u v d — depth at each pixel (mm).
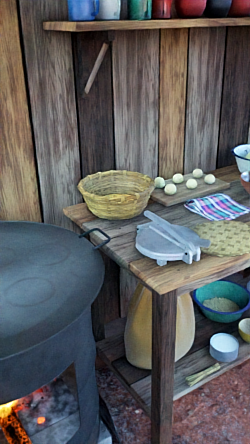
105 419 1592
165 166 1884
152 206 1583
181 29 1676
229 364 1656
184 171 1958
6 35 1342
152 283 1145
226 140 2033
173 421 1620
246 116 2048
